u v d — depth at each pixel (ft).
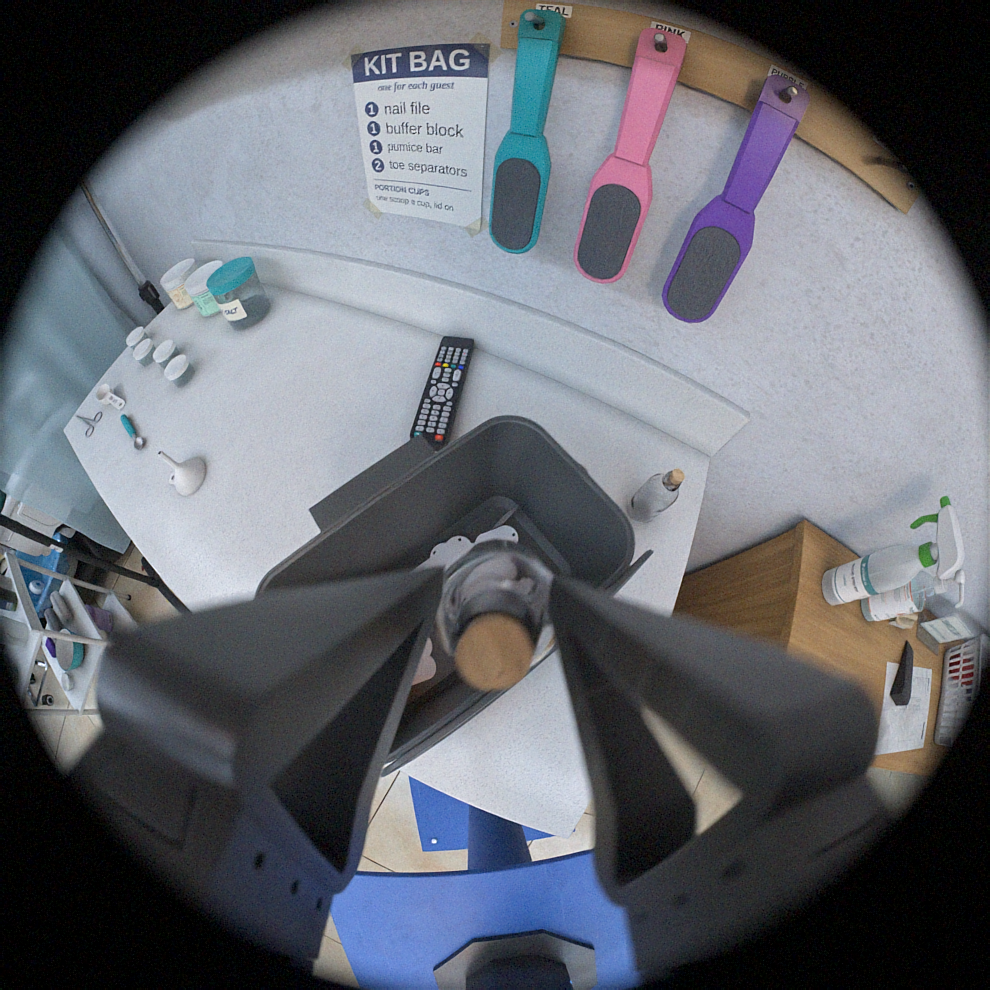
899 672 1.104
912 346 0.620
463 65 0.600
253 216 1.459
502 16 0.412
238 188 1.277
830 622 1.265
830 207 0.519
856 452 1.073
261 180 1.206
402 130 0.864
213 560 1.212
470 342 1.648
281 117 0.854
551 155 0.819
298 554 0.781
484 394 1.608
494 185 0.863
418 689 1.101
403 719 0.946
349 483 0.864
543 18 0.369
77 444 1.364
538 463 1.055
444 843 2.833
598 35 0.405
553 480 1.041
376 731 0.173
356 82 0.695
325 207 1.297
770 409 1.212
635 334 1.294
